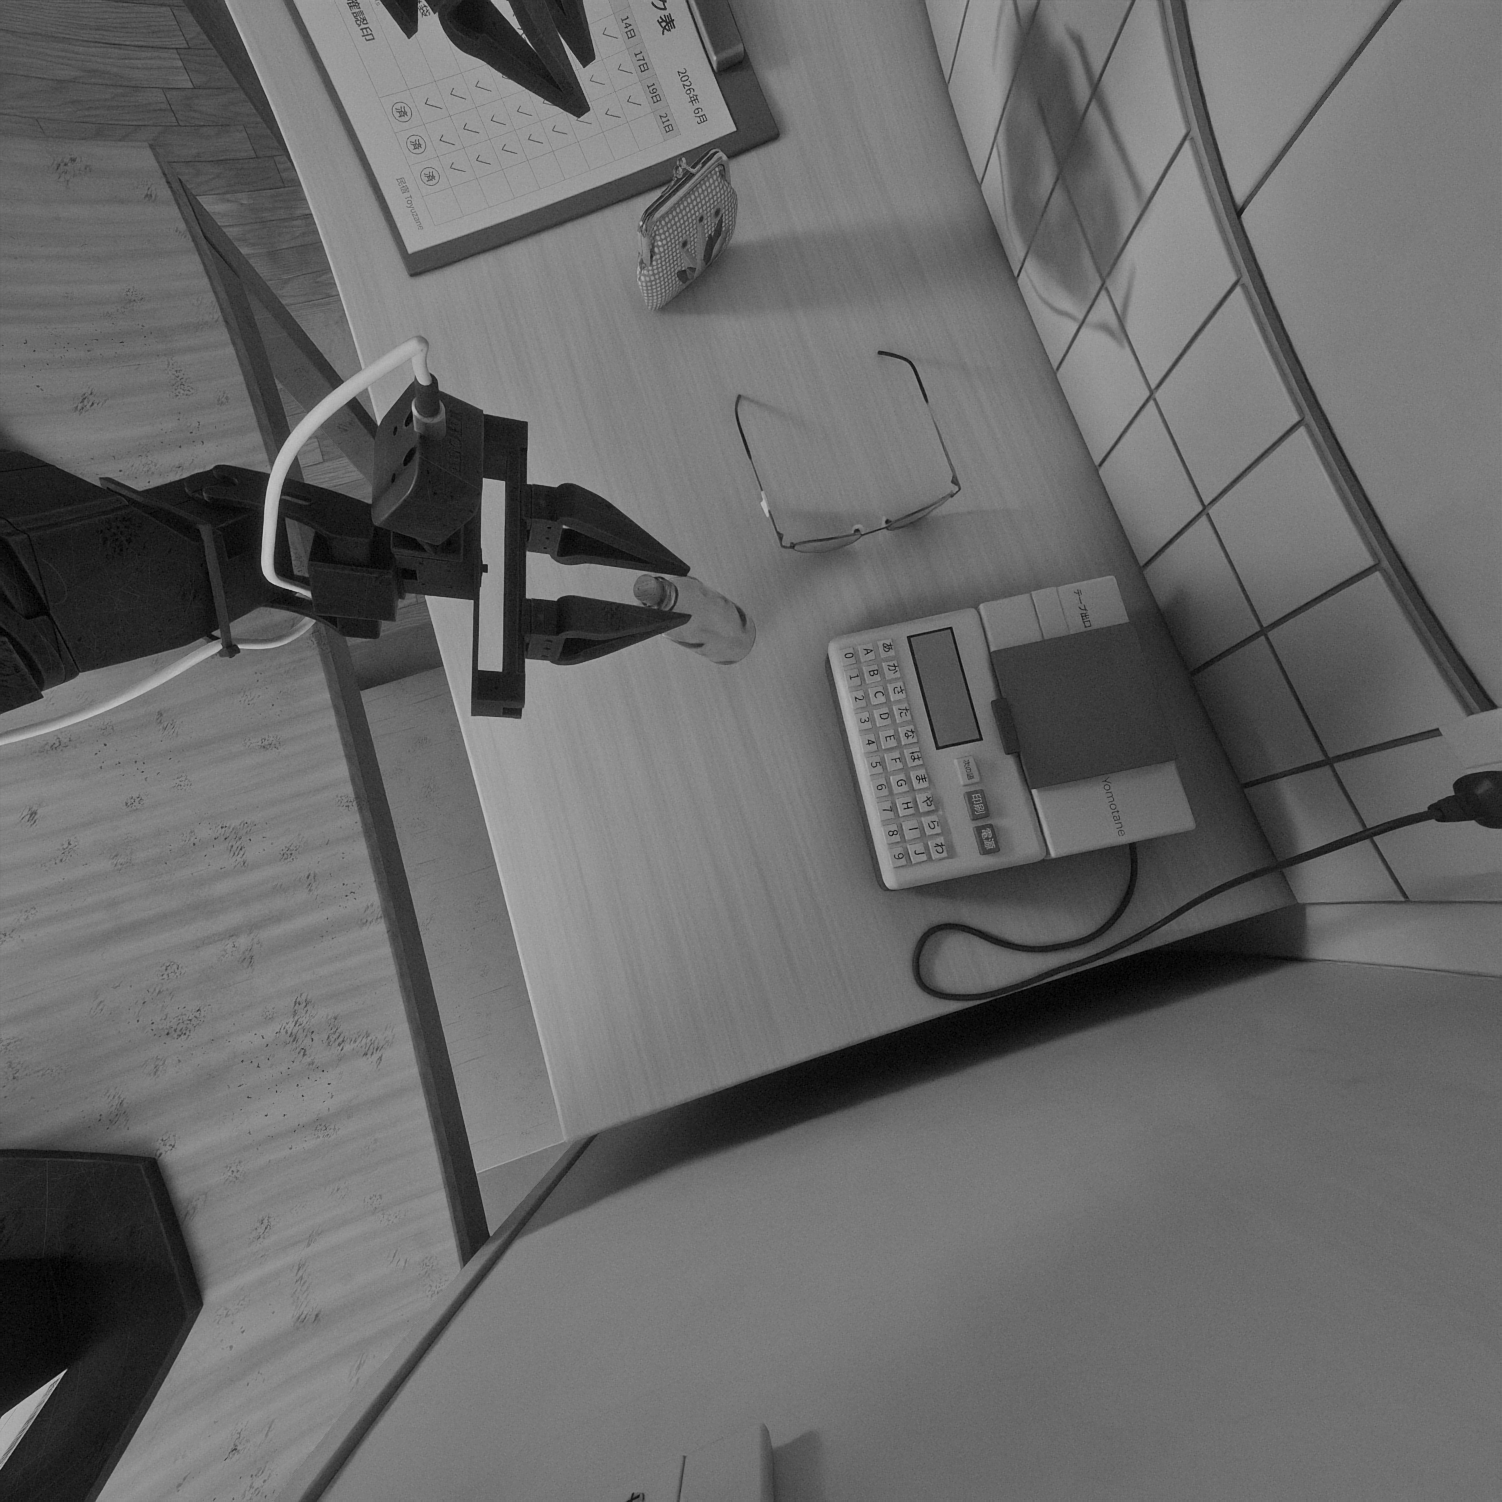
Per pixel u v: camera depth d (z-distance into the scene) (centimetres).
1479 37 35.7
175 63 170.2
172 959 52.0
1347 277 39.5
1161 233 47.3
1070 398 59.7
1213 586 50.9
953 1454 20.3
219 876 53.0
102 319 60.9
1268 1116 32.9
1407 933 46.9
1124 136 48.8
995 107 59.9
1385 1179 27.0
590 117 65.5
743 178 64.9
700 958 53.0
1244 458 45.6
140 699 55.4
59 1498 46.5
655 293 60.3
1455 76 36.2
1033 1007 67.2
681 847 54.5
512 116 65.5
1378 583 40.2
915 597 57.8
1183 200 45.6
